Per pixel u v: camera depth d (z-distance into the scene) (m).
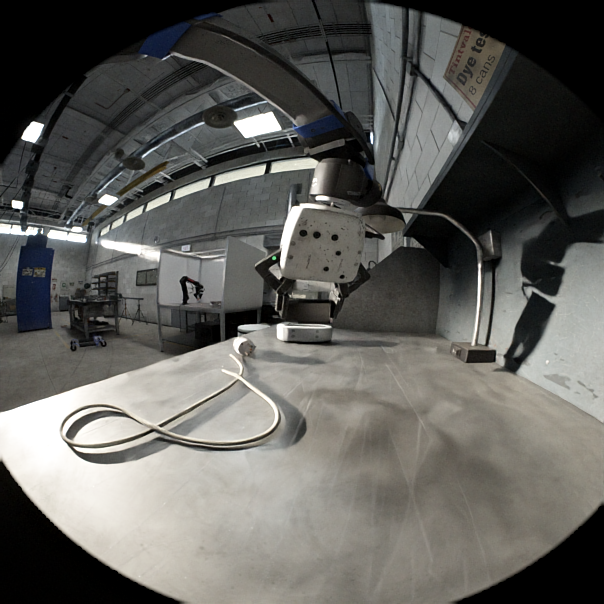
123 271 4.903
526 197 0.191
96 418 0.090
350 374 0.314
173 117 1.898
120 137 1.665
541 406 0.129
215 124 1.787
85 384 0.971
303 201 3.566
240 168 3.823
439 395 0.223
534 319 0.225
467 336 0.482
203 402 0.179
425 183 0.797
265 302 3.216
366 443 0.141
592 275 0.089
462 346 0.378
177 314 4.391
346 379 0.293
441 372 0.310
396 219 0.411
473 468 0.083
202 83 1.110
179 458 0.093
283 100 0.098
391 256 0.746
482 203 0.313
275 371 0.312
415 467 0.102
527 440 0.087
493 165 0.174
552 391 0.147
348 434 0.155
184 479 0.074
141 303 4.720
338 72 1.284
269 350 0.435
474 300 0.457
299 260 0.220
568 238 0.123
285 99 0.097
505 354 0.301
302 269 0.228
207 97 1.567
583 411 0.070
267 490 0.083
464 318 0.511
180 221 4.198
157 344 2.786
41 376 0.605
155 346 2.659
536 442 0.077
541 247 0.192
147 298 4.632
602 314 0.074
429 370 0.324
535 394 0.162
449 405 0.193
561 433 0.066
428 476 0.089
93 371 1.259
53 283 3.890
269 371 0.310
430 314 0.735
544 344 0.192
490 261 0.371
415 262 0.730
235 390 0.230
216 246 4.009
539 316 0.212
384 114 1.301
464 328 0.505
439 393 0.229
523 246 0.243
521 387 0.196
